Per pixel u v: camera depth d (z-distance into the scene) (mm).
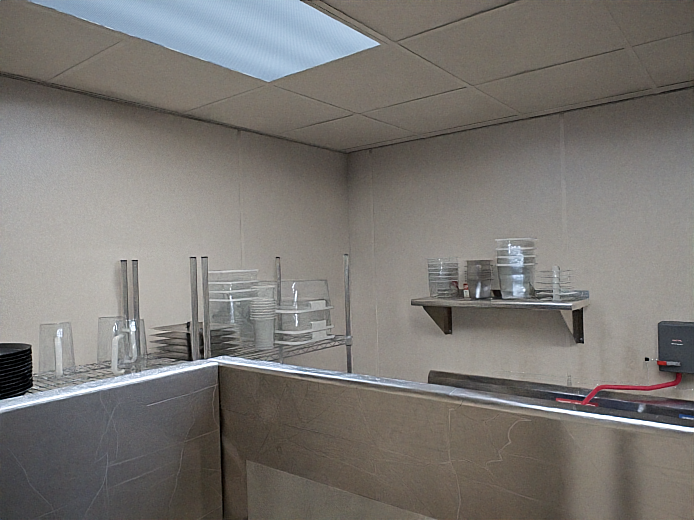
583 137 2669
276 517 238
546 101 2529
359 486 209
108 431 216
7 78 1981
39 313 2051
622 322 2578
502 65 2033
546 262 2797
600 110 2618
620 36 1785
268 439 240
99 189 2249
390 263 3408
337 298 3497
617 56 1978
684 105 2400
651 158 2486
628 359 2566
